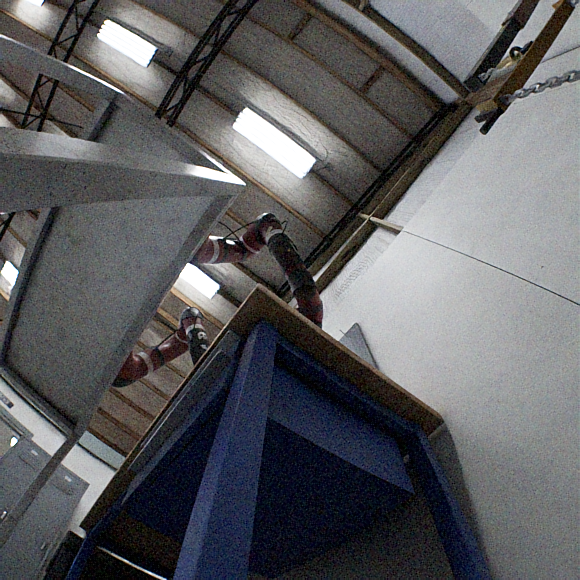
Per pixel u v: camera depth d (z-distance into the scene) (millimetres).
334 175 4333
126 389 5845
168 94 3571
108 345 808
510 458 576
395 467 638
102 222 720
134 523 965
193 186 371
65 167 135
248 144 4303
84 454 2773
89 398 859
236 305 5344
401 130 3891
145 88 4075
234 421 381
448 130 3037
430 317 1251
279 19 3461
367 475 563
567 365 592
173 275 725
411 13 2368
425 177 2890
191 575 181
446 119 3236
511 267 987
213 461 333
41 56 344
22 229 5268
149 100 4165
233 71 3866
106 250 738
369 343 1558
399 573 568
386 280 1878
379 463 613
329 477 563
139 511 608
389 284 1805
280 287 5231
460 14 1945
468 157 1922
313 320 1163
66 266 748
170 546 1002
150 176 242
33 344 812
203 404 555
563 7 452
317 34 3505
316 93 3868
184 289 5525
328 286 3418
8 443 2921
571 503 378
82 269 751
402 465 665
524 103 1591
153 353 1338
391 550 643
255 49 3696
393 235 2696
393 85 3679
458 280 1235
